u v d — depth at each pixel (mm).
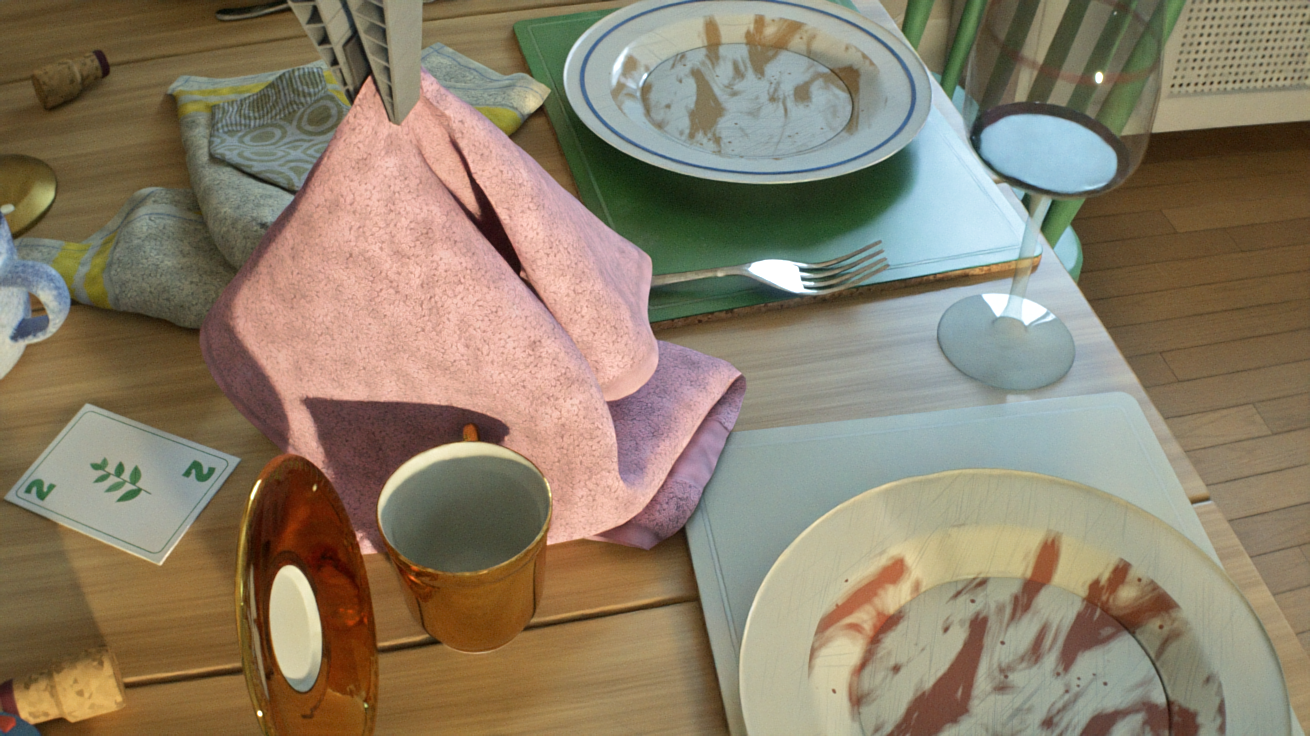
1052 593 529
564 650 523
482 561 543
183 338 644
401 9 424
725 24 821
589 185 724
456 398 524
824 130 753
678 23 815
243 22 861
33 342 640
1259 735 466
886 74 777
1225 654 494
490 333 497
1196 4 1896
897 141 724
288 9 872
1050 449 595
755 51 812
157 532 556
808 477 581
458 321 493
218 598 535
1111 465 588
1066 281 687
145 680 507
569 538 539
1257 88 2030
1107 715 488
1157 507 571
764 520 564
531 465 507
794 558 523
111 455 587
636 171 734
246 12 864
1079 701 493
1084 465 588
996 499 548
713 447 580
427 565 534
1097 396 619
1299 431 1678
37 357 632
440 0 879
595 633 529
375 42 439
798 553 525
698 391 584
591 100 747
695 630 531
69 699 476
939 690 497
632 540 546
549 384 507
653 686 513
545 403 509
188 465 584
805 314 664
